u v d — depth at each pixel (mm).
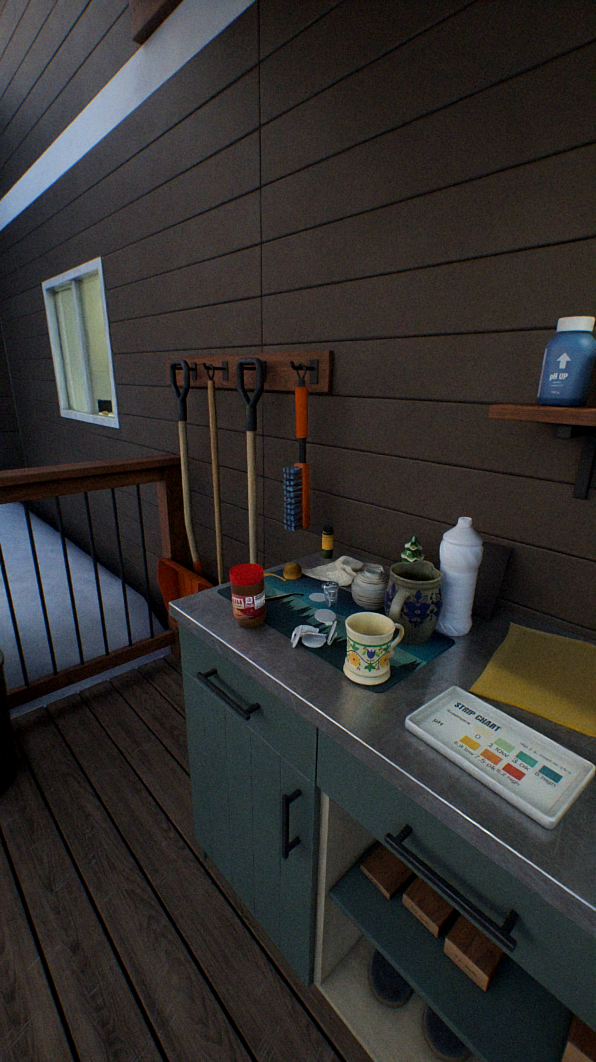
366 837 1028
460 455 1134
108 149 2060
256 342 1601
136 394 2358
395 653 928
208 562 2172
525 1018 775
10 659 2046
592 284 869
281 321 1489
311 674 863
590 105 817
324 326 1363
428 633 942
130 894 1332
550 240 903
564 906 511
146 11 1603
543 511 1018
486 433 1075
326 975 1062
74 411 3130
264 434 1671
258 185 1442
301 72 1240
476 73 937
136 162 1918
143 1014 1092
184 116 1632
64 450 3414
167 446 2231
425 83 1013
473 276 1024
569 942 541
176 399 1884
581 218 860
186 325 1896
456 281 1054
